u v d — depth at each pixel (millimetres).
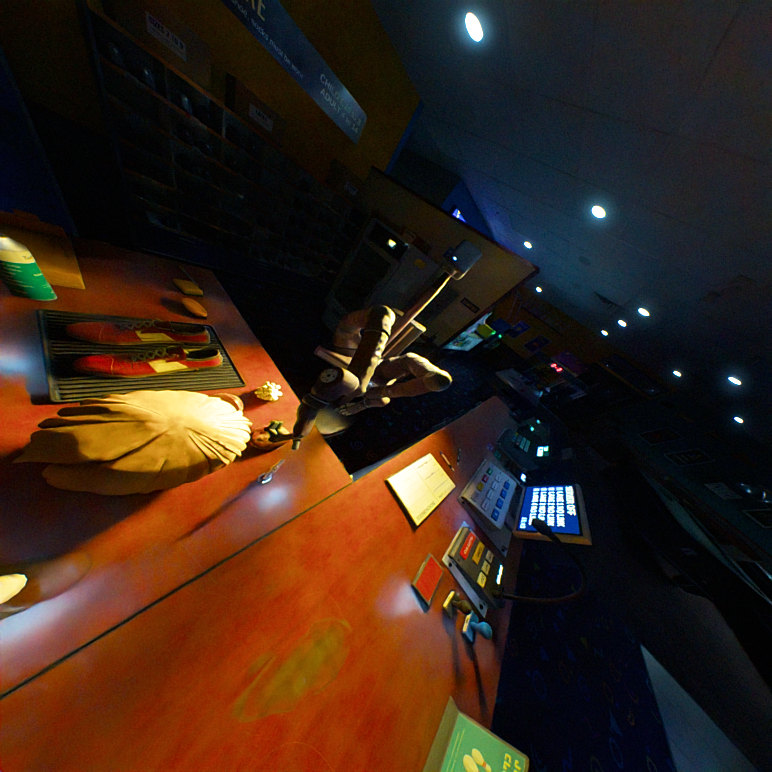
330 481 636
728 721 1795
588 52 1006
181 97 1385
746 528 5171
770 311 1596
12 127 1183
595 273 2896
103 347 557
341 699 370
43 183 1379
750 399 3161
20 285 522
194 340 687
